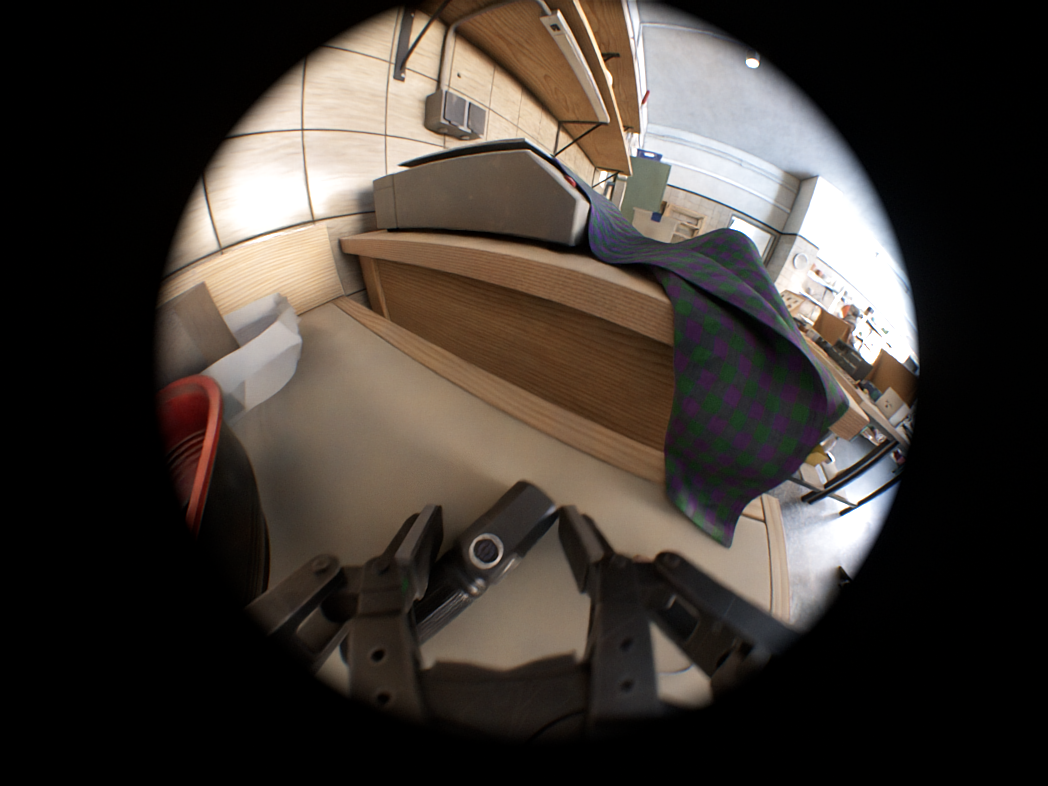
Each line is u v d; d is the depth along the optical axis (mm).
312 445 96
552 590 68
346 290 302
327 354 165
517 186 145
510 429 140
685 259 124
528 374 234
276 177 109
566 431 147
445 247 156
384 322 228
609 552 53
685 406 103
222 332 86
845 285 1419
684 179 2489
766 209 1965
